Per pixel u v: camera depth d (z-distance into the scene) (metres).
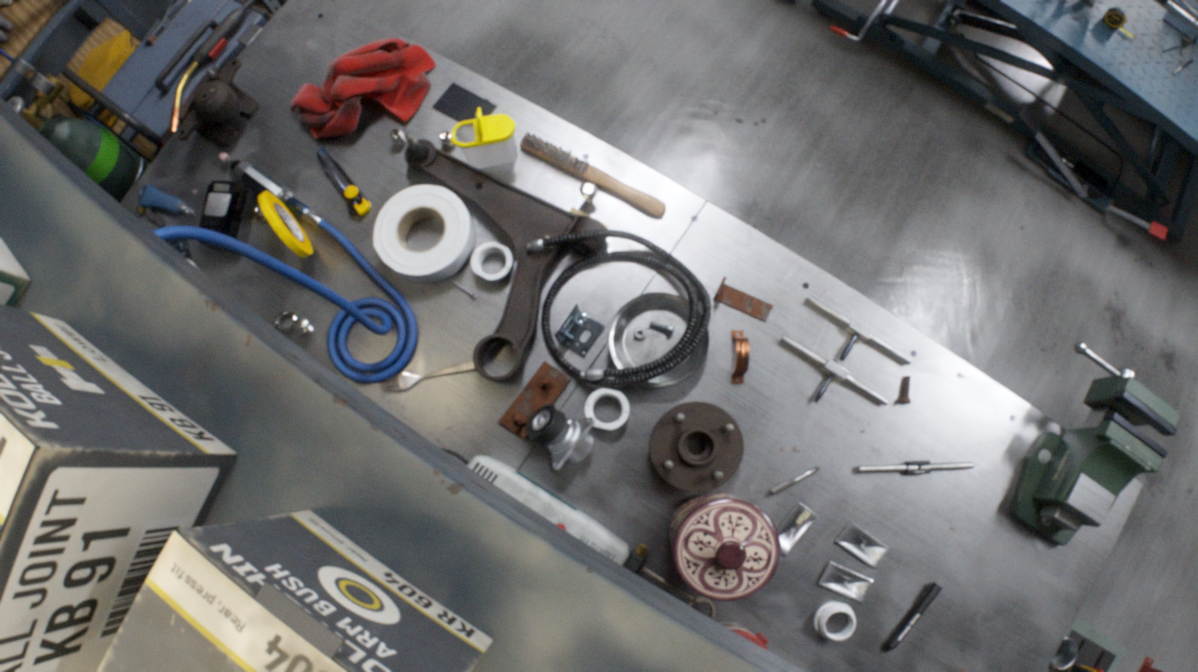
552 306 1.077
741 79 2.142
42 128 1.046
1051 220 2.055
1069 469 0.938
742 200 2.060
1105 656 1.728
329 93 1.086
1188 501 1.871
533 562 0.222
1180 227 1.994
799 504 1.013
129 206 1.116
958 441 1.035
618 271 1.088
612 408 1.047
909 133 2.109
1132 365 1.961
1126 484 0.900
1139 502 1.875
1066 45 1.573
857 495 1.021
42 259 0.243
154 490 0.185
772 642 0.978
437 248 1.040
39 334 0.202
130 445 0.170
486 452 1.034
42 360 0.181
